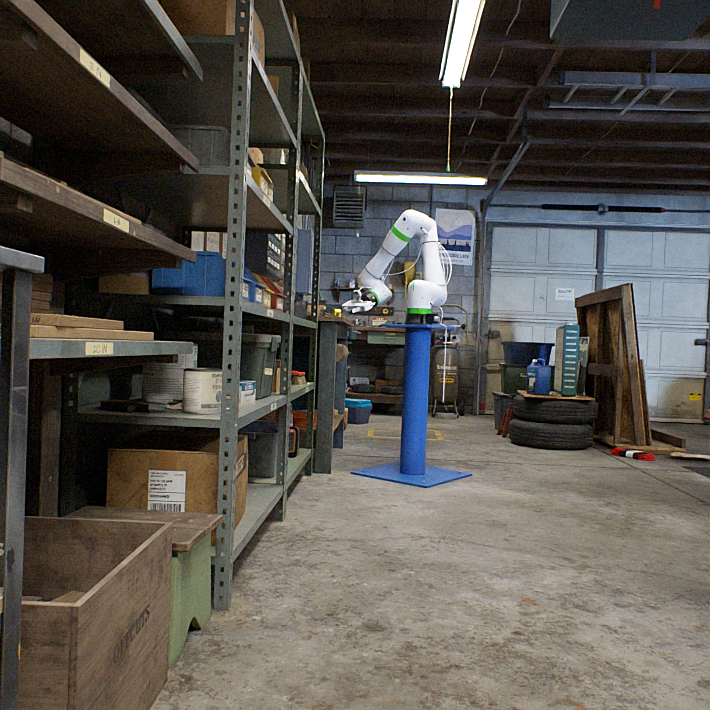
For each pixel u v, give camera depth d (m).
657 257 7.157
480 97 5.088
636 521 2.834
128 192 2.053
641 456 4.512
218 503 1.725
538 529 2.642
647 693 1.388
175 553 1.428
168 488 1.801
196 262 1.779
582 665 1.501
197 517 1.619
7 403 0.791
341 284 7.338
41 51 1.031
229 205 1.712
